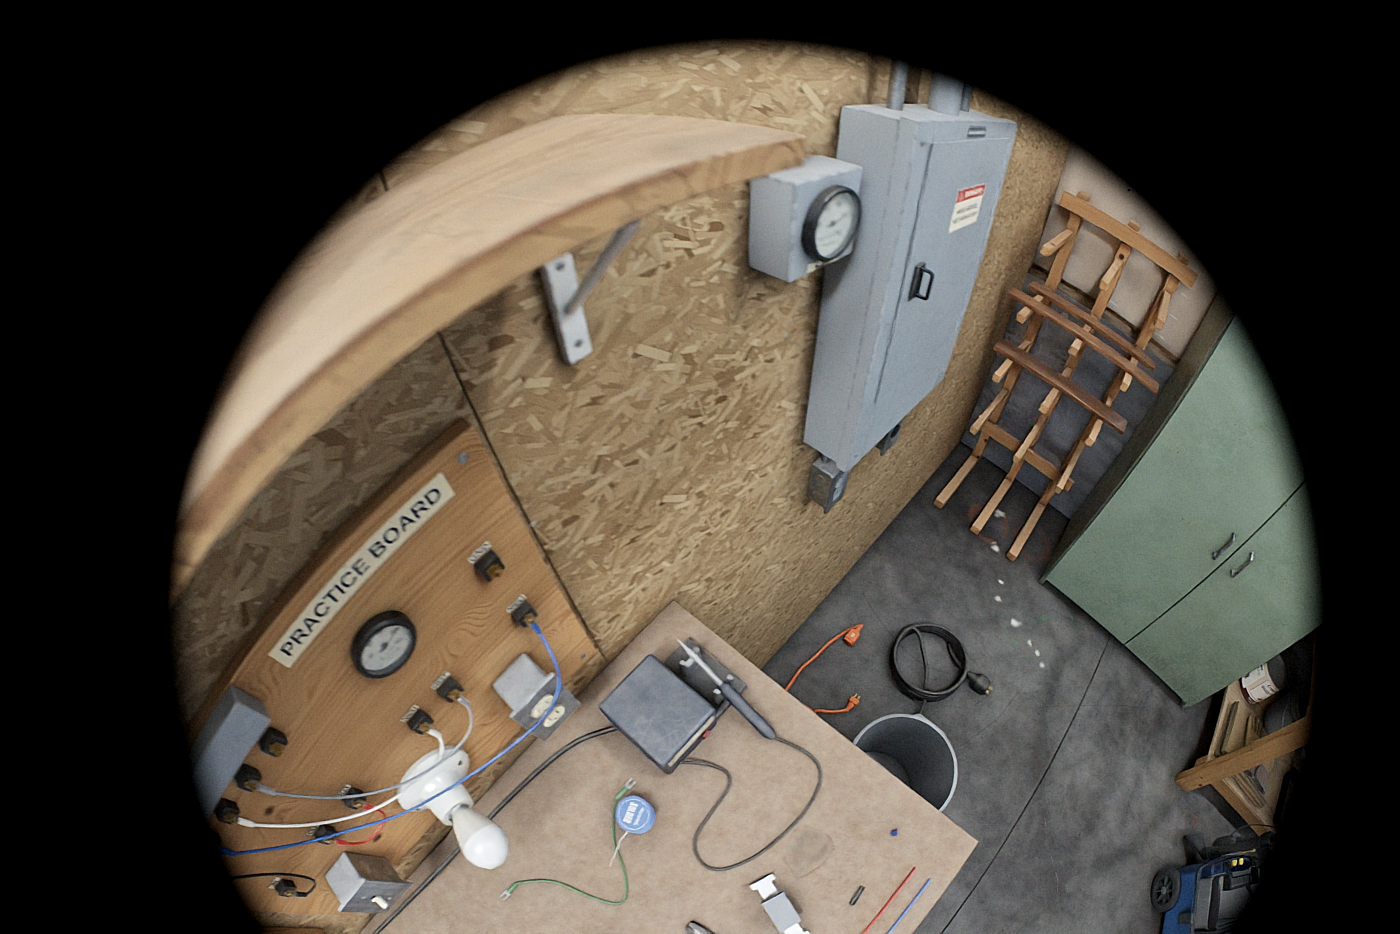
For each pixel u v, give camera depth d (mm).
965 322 1228
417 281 114
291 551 291
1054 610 1911
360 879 471
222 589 245
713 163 156
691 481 716
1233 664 1364
